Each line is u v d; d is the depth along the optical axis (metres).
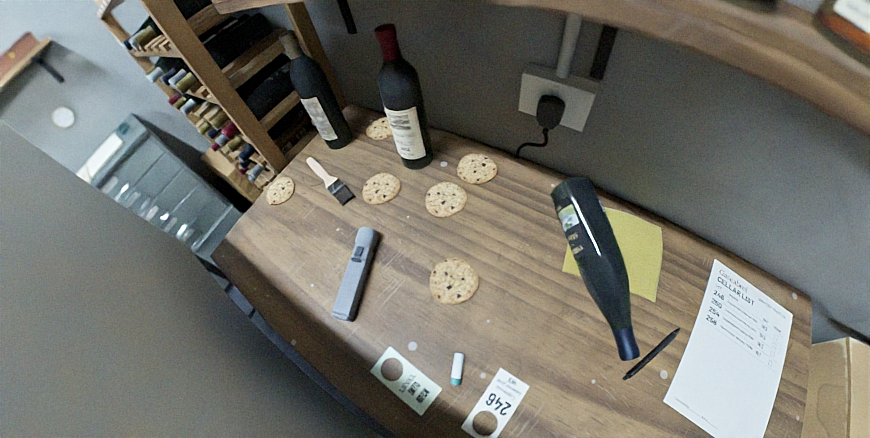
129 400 0.178
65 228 0.297
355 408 1.164
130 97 0.997
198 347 0.367
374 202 0.572
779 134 0.224
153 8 0.300
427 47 0.482
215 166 1.357
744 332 0.327
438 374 0.404
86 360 0.170
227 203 1.360
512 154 0.587
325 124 0.603
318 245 0.552
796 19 0.112
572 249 0.419
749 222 0.336
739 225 0.354
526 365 0.389
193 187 1.155
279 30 0.615
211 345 0.406
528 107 0.433
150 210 1.003
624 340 0.349
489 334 0.421
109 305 0.265
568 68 0.353
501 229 0.506
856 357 0.216
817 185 0.217
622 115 0.371
